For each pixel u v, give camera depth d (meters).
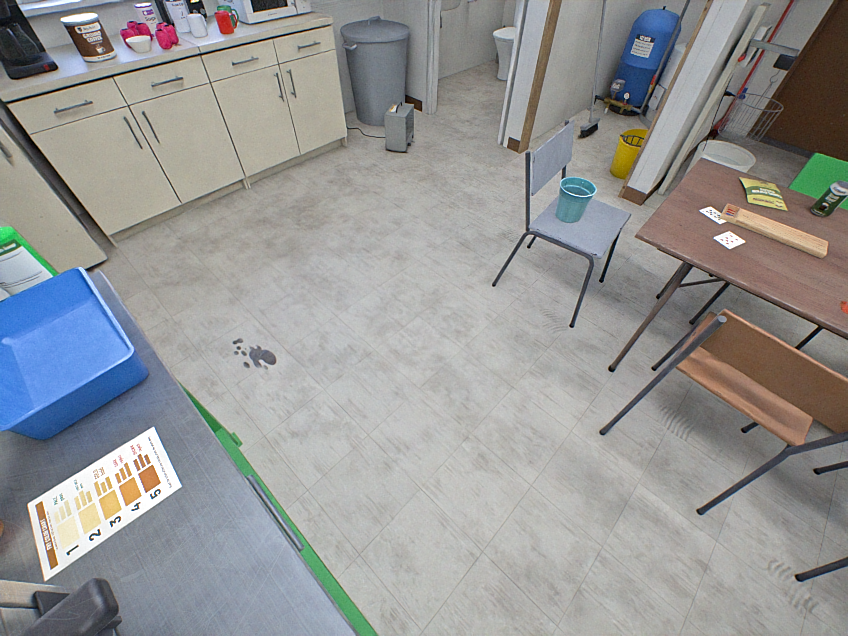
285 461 1.471
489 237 2.389
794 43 2.898
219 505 0.555
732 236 1.261
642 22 3.137
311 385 1.689
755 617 1.177
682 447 1.539
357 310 1.977
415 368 1.758
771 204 1.384
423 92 3.450
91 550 0.511
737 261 1.179
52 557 0.503
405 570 1.250
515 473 1.462
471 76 4.252
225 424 1.562
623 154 2.753
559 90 3.142
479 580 1.236
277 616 0.473
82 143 1.856
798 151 3.304
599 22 3.004
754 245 1.234
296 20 2.325
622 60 3.407
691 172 1.531
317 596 0.488
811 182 1.625
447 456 1.499
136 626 0.461
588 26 2.915
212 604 0.478
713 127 3.183
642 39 3.175
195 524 0.537
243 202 2.579
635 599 1.208
